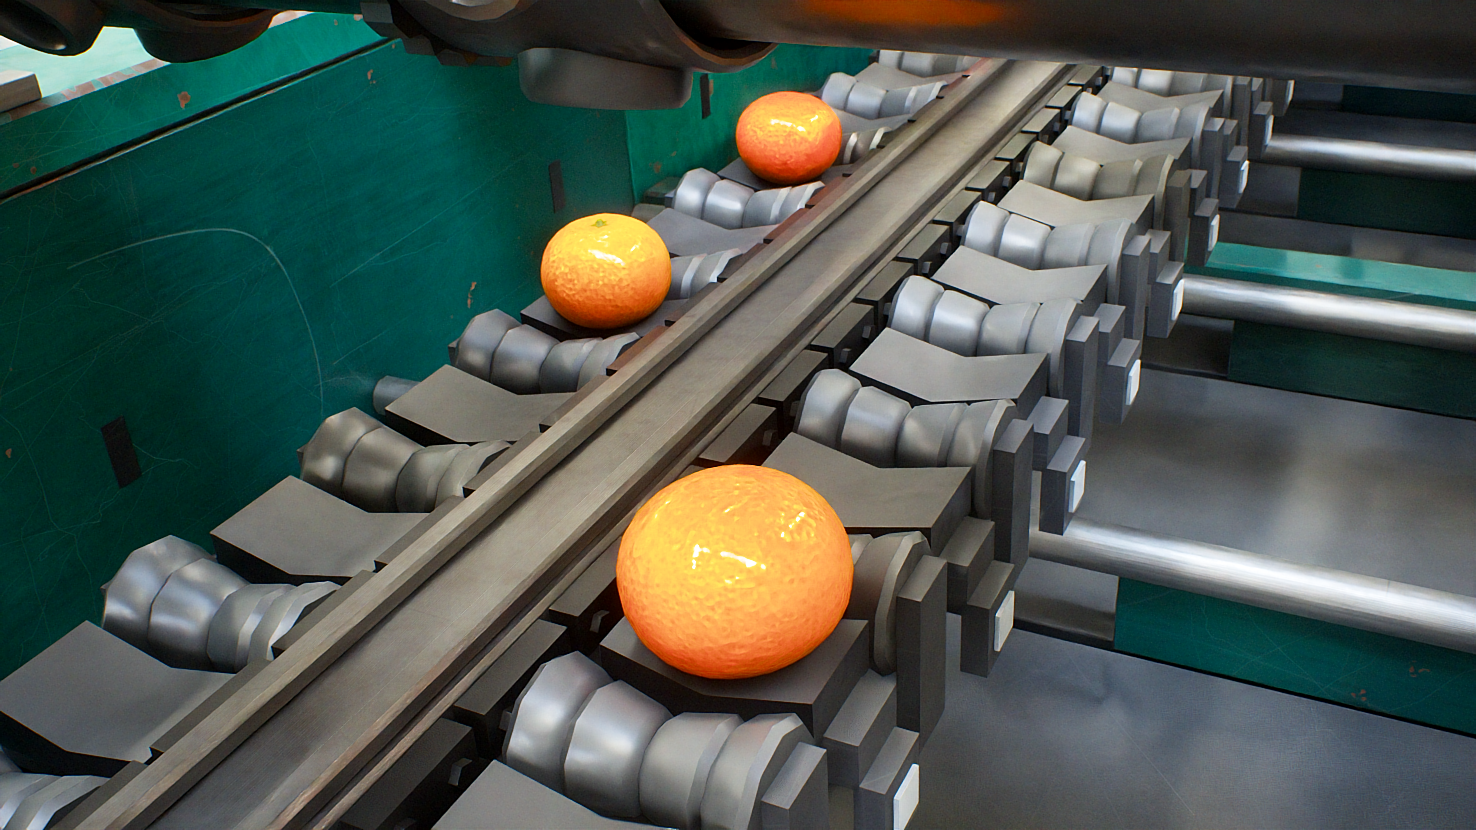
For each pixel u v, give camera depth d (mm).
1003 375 565
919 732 461
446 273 900
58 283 645
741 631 388
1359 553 761
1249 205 1203
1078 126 826
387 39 817
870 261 632
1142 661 695
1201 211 781
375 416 862
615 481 471
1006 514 522
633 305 612
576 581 440
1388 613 618
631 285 607
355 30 789
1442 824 591
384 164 830
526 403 575
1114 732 652
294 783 353
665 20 309
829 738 409
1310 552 765
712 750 376
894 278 625
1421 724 653
